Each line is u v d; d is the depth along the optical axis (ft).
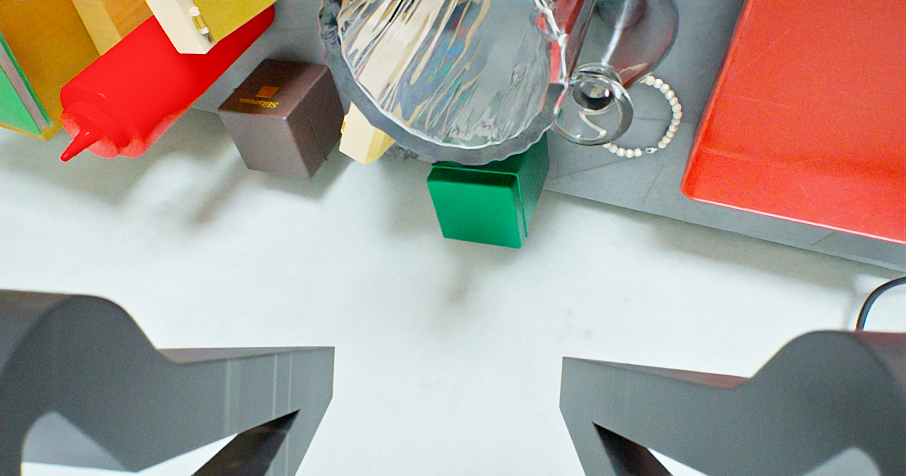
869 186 1.237
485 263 1.539
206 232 1.631
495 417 1.277
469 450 1.233
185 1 1.069
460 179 1.282
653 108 1.307
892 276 1.482
